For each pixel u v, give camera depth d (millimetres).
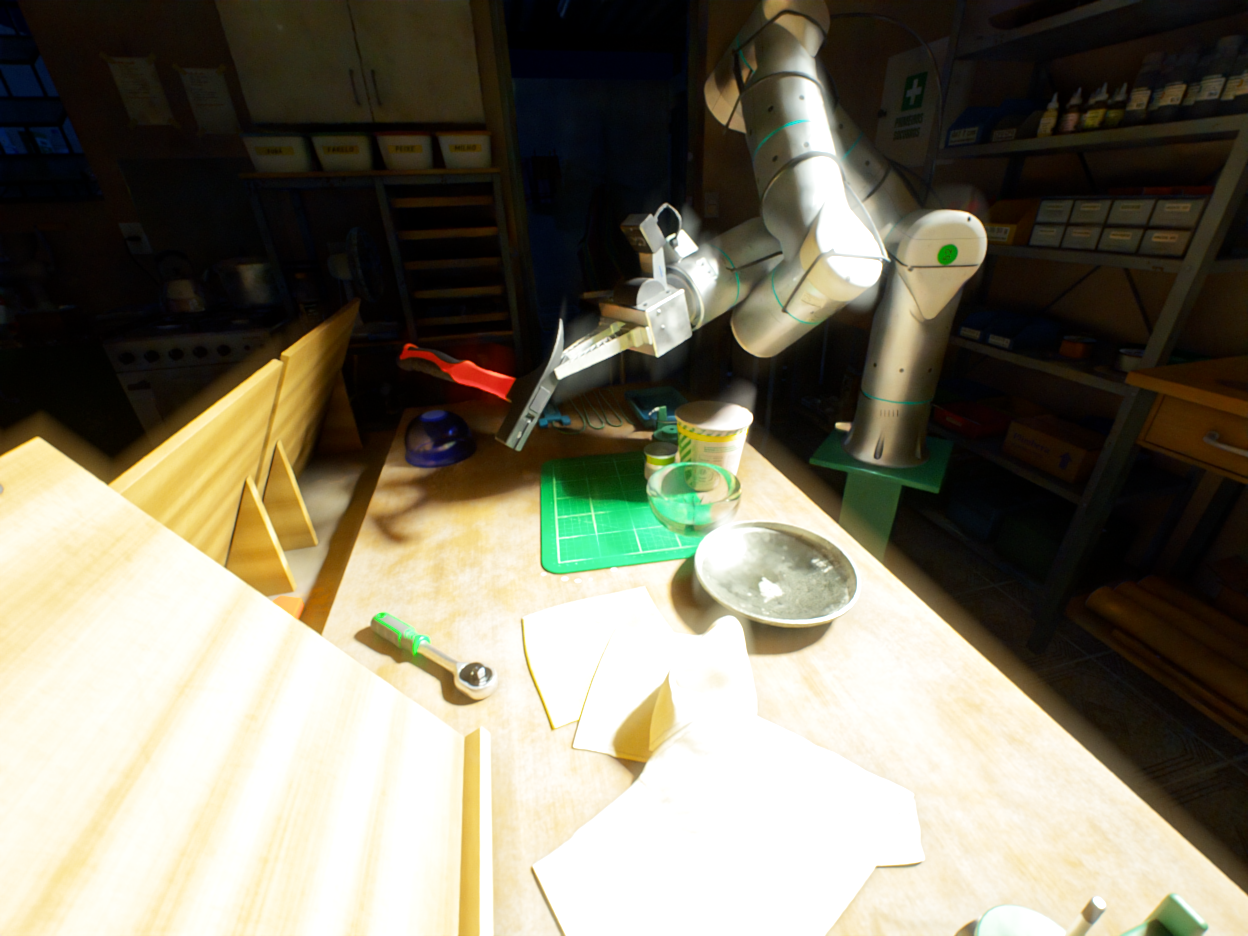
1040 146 1447
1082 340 1529
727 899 319
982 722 421
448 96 1957
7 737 180
